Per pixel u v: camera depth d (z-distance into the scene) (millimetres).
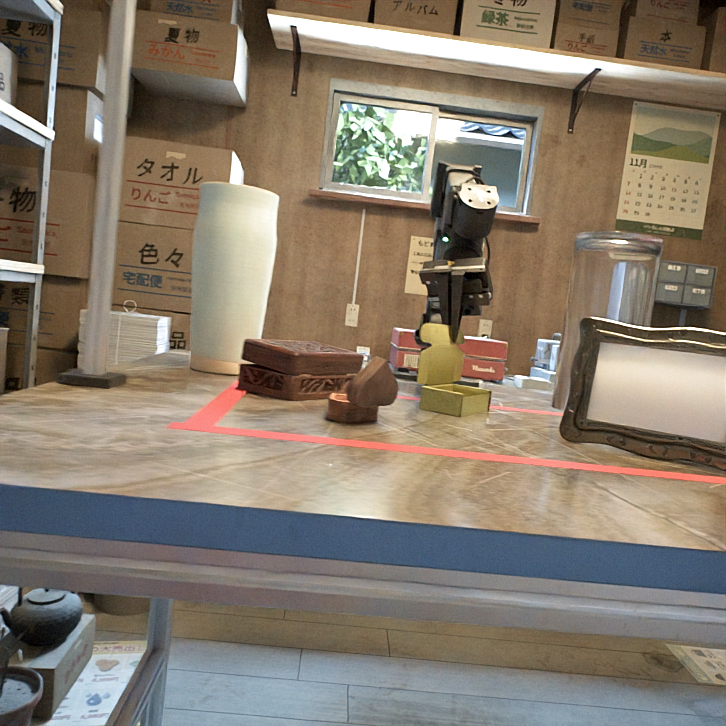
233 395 780
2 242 2089
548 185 2560
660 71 2266
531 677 1735
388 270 2565
